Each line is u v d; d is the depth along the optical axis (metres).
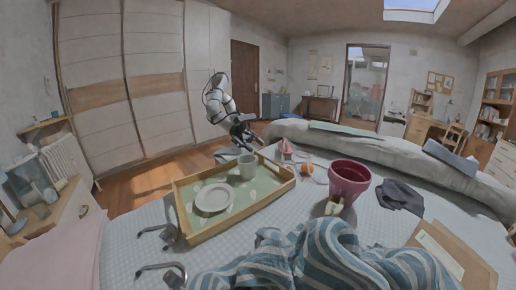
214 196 0.427
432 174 0.408
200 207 0.365
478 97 1.014
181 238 0.288
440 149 0.395
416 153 0.468
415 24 1.398
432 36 1.392
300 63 3.869
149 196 1.042
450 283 0.061
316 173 0.586
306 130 0.801
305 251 0.180
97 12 0.473
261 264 0.163
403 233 0.272
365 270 0.110
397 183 0.438
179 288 0.176
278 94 3.750
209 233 0.295
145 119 1.366
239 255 0.270
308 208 0.408
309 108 4.243
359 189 0.322
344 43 2.830
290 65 4.112
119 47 0.848
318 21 2.494
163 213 0.350
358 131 0.744
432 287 0.076
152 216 0.331
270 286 0.160
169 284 0.175
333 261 0.144
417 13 1.217
